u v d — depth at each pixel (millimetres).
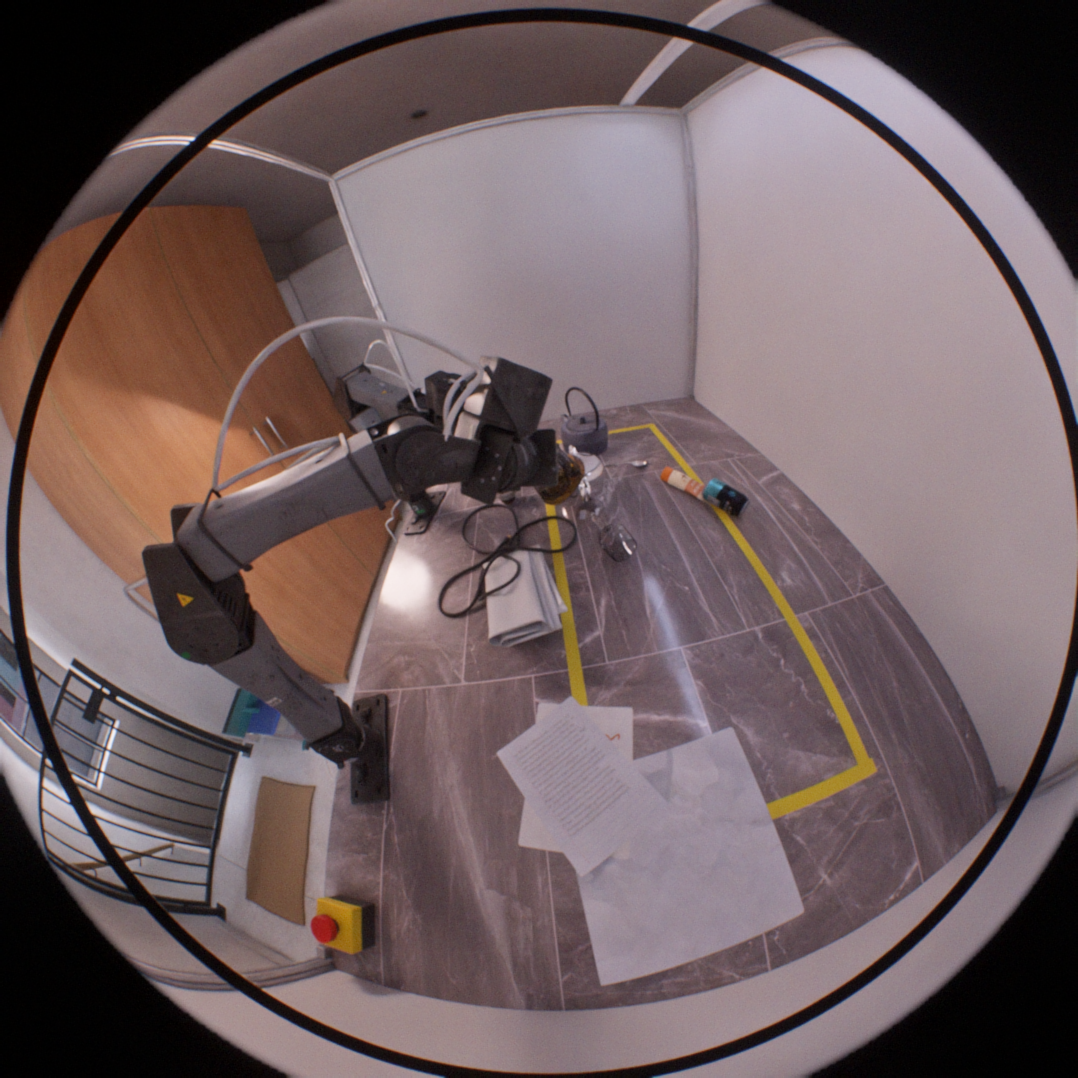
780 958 145
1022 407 129
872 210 210
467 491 306
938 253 152
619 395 1137
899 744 272
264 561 991
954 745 225
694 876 256
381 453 217
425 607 638
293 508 192
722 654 454
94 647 491
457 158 520
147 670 704
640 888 260
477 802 367
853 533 523
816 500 623
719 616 500
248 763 1055
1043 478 120
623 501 759
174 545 139
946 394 249
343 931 201
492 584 590
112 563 599
